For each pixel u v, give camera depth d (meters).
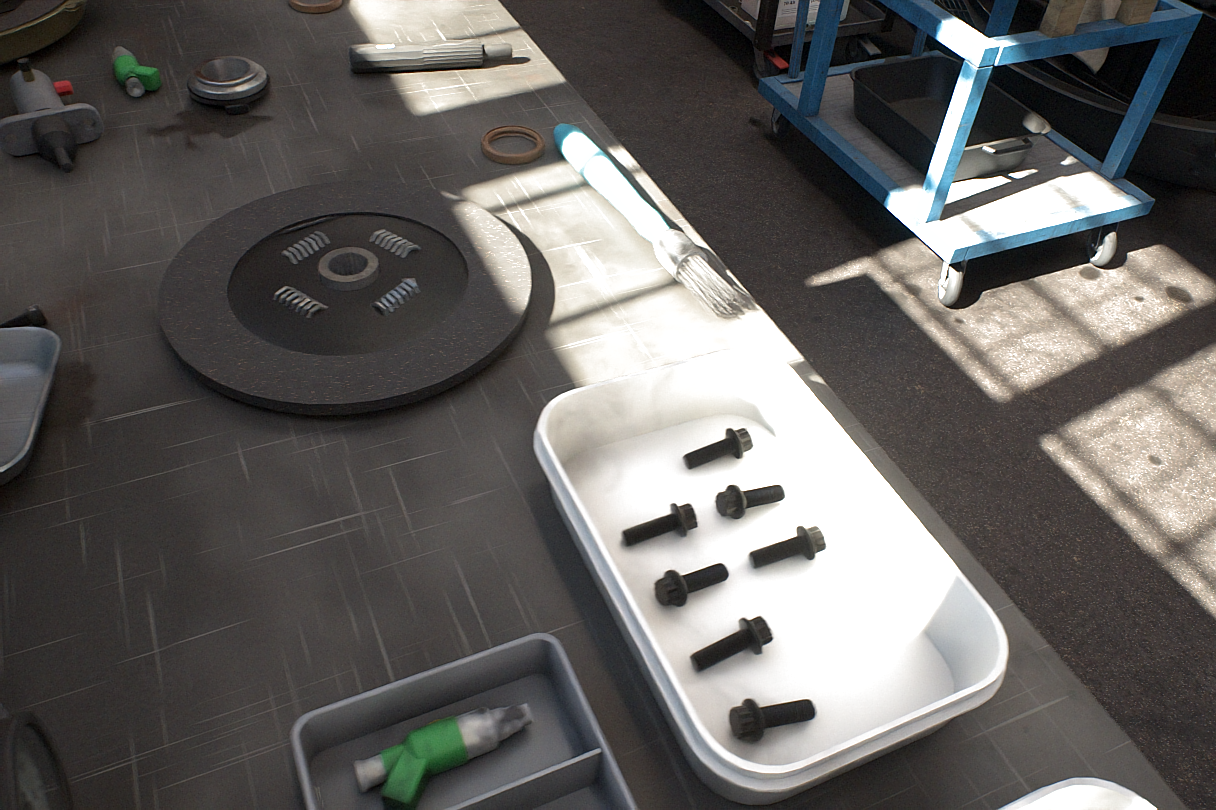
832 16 2.244
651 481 0.559
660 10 3.235
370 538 0.523
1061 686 0.485
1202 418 1.971
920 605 0.496
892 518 0.504
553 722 0.450
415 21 0.981
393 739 0.440
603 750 0.410
